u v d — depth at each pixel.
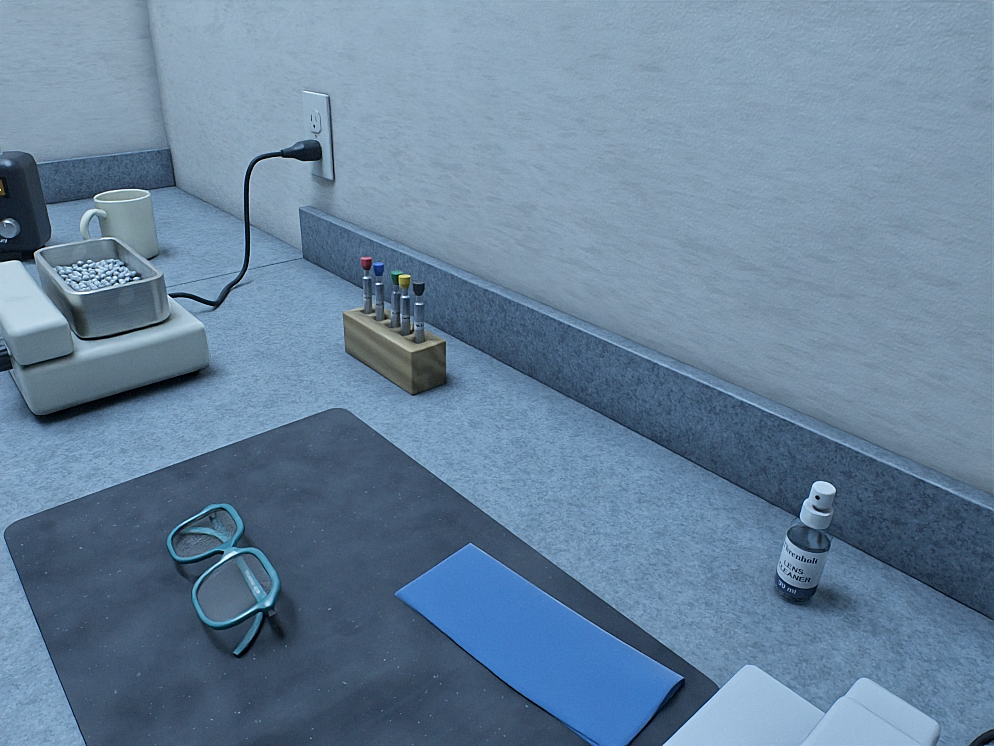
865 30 0.450
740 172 0.545
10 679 0.409
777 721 0.352
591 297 0.700
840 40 0.463
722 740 0.342
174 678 0.413
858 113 0.468
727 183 0.556
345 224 0.996
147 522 0.537
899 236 0.471
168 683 0.410
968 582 0.479
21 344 0.618
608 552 0.529
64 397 0.659
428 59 0.782
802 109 0.495
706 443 0.619
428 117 0.811
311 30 0.944
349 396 0.726
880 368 0.506
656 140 0.593
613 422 0.695
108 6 1.328
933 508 0.484
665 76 0.570
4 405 0.688
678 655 0.441
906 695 0.419
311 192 1.069
